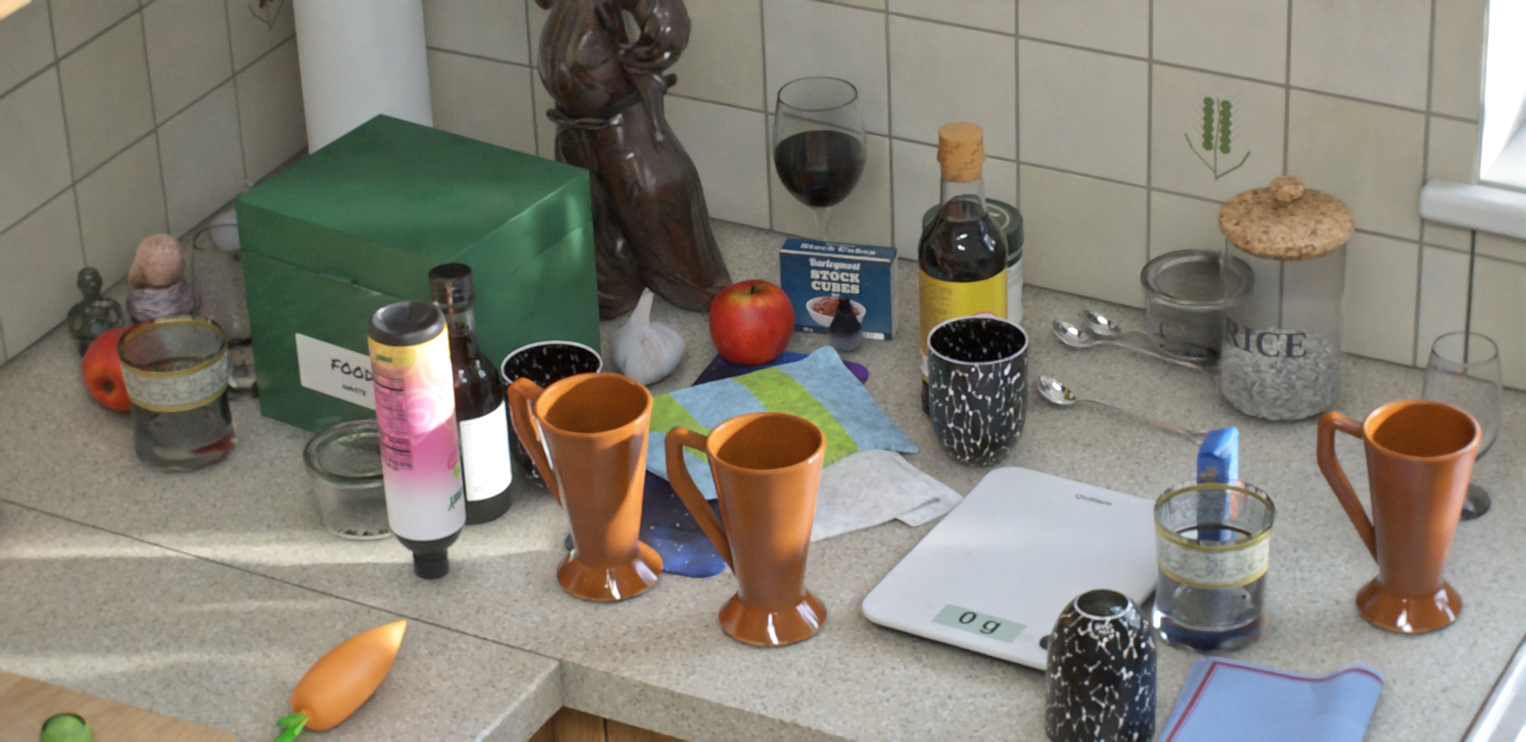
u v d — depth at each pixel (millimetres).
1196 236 2769
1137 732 2303
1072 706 2292
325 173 2677
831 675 2402
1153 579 2455
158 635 2474
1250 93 2686
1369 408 2679
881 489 2589
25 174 2794
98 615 2498
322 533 2584
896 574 2475
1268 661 2393
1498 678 2355
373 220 2606
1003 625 2413
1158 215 2777
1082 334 2783
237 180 3059
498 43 3016
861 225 2920
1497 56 2607
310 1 2861
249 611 2497
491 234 2581
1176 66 2709
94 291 2811
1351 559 2498
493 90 3042
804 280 2795
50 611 2505
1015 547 2499
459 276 2505
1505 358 2683
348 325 2632
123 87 2886
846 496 2594
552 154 3043
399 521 2490
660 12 2706
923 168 2865
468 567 2537
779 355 2783
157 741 2324
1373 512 2397
